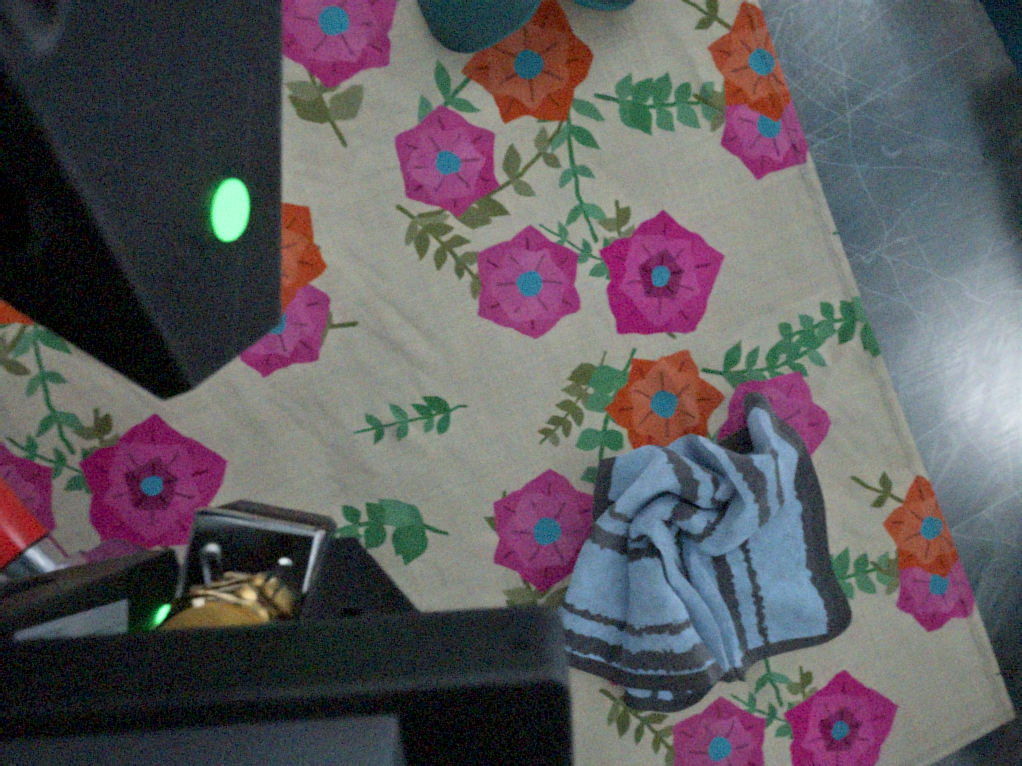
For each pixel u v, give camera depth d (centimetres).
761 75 35.3
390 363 33.9
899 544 38.2
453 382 34.4
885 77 36.3
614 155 34.7
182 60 5.3
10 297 5.5
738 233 35.8
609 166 34.7
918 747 39.2
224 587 9.2
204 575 9.3
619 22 34.2
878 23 36.1
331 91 32.7
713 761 37.6
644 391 35.7
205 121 5.8
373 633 5.2
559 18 33.8
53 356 31.9
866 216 36.7
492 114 33.7
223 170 6.1
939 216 37.2
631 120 34.6
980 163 37.3
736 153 35.5
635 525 33.7
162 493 33.0
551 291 34.7
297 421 33.6
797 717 38.1
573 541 35.8
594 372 35.2
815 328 36.7
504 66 33.6
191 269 6.0
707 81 35.0
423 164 33.5
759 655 37.2
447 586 35.0
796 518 37.0
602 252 34.9
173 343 6.0
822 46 35.7
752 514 31.7
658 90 34.7
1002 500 38.9
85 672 5.0
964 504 38.6
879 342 37.3
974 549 38.9
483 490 35.0
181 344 6.2
